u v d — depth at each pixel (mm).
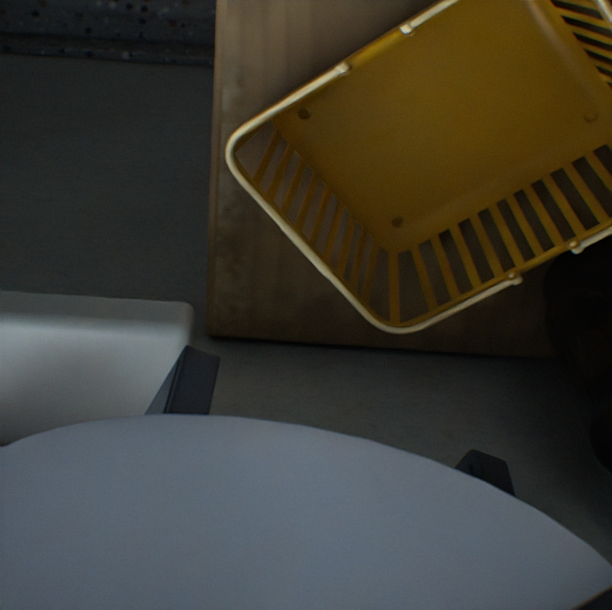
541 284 560
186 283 661
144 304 427
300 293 568
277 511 70
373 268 511
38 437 83
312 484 74
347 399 542
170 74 1172
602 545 444
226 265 560
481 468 115
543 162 514
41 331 412
